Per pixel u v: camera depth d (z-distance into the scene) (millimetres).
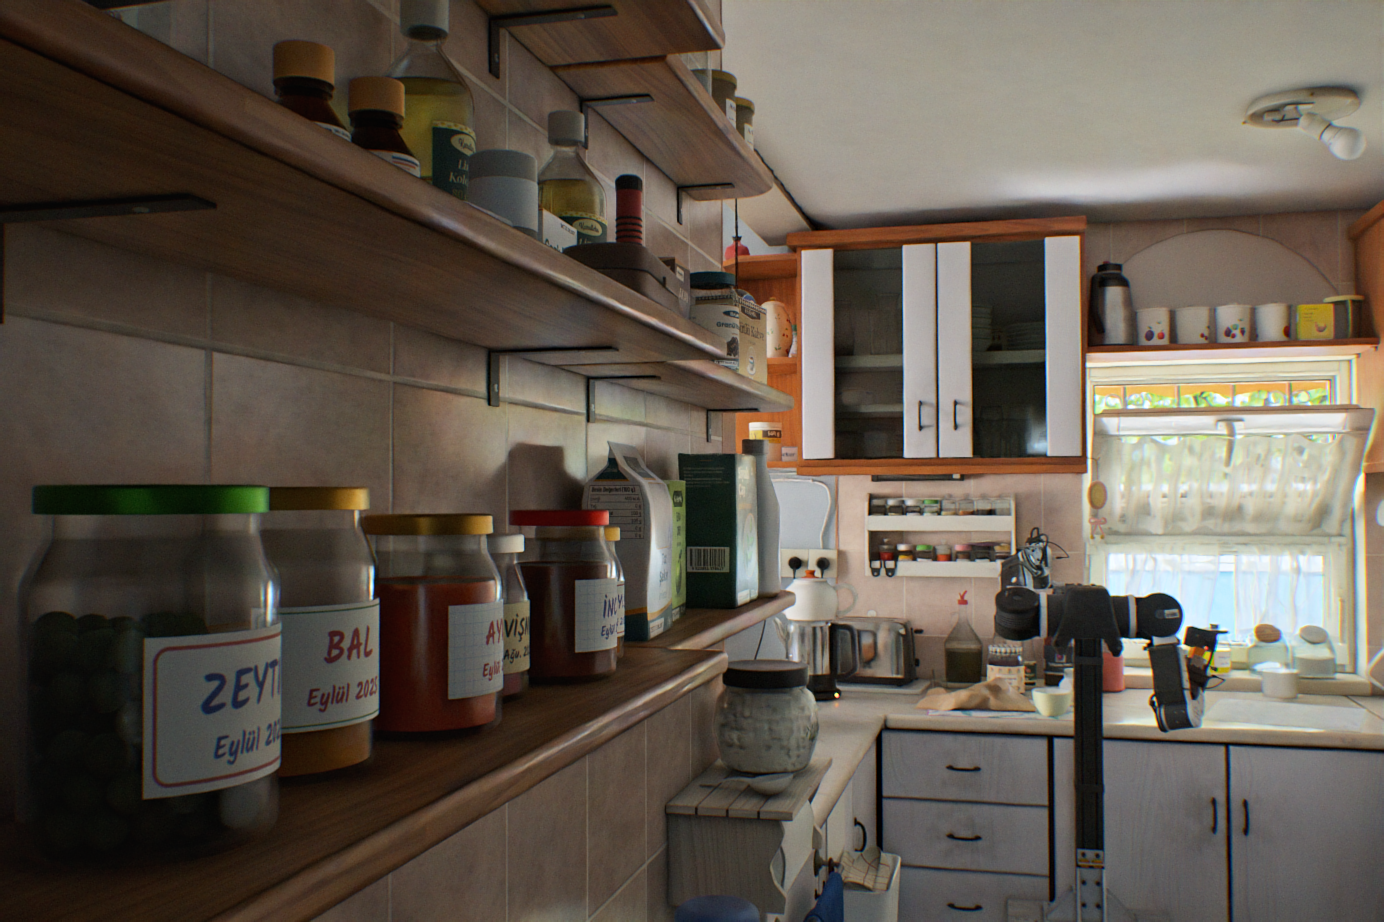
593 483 1161
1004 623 2870
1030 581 2996
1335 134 2453
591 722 748
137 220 535
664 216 1527
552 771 680
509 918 1047
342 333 797
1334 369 3579
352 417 808
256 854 469
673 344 980
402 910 867
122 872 447
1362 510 3461
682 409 1600
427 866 904
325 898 457
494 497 1025
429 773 606
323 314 776
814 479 3828
